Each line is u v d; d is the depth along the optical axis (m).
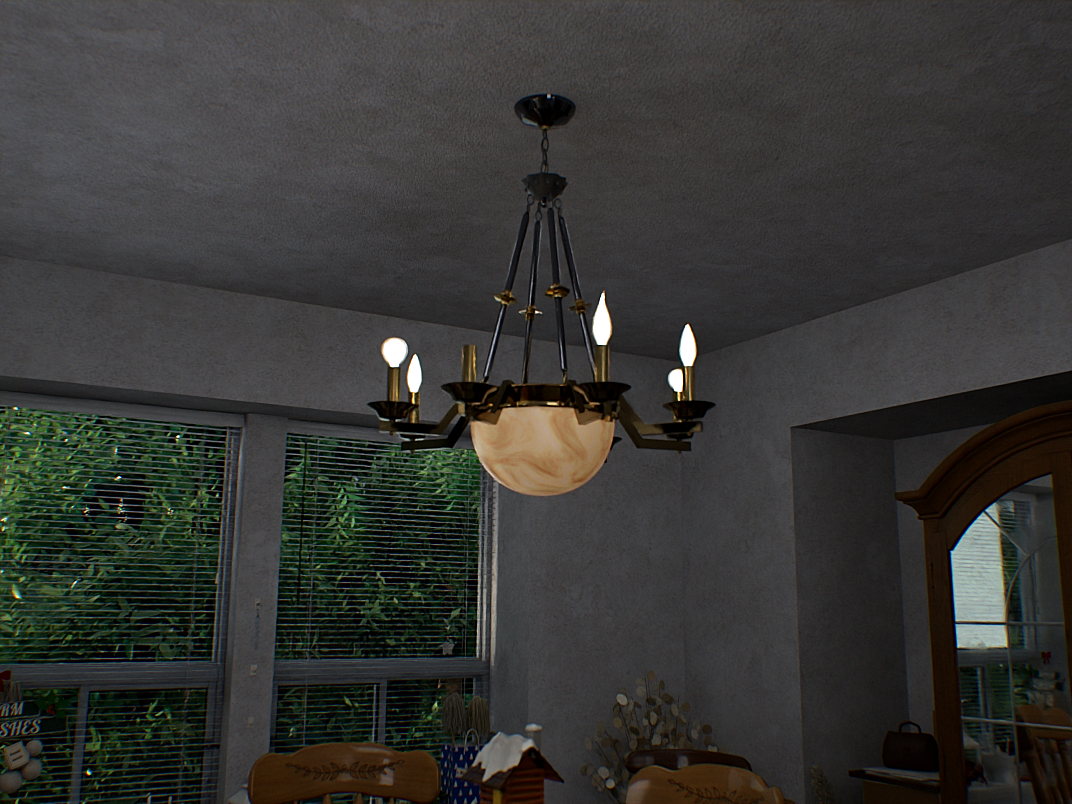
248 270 3.328
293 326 3.642
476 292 3.536
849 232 2.951
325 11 1.885
